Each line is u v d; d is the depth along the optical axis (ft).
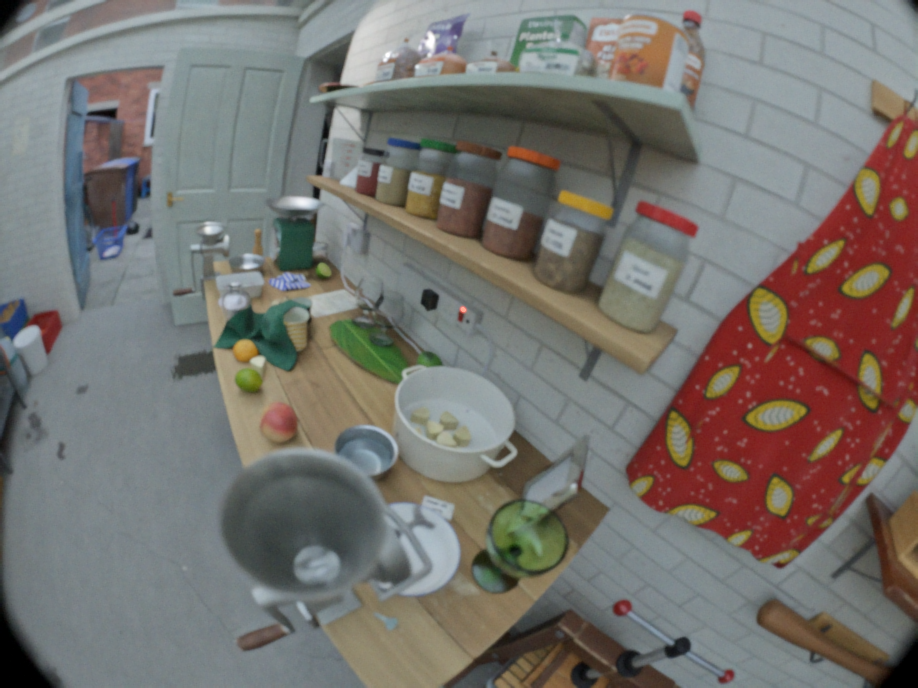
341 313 3.510
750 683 0.859
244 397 2.067
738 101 1.068
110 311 5.584
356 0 3.487
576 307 1.410
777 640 0.868
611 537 2.043
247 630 2.113
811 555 0.903
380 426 2.267
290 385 2.340
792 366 1.000
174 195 4.921
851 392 0.756
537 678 1.431
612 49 1.294
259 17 4.685
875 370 0.659
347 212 4.174
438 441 2.152
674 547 1.666
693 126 1.002
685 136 1.069
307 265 4.267
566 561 1.603
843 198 0.701
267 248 7.046
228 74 4.337
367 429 1.999
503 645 2.004
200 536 2.868
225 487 3.689
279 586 0.584
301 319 2.780
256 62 4.544
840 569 0.682
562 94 1.211
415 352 3.231
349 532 0.872
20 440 1.664
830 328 0.835
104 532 1.975
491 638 1.127
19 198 2.064
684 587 1.580
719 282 1.395
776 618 0.813
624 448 1.929
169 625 1.595
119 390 4.026
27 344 2.509
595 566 2.165
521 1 1.774
